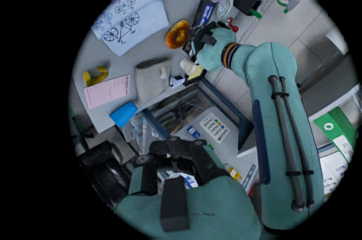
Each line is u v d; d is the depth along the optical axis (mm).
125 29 283
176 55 539
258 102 185
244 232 68
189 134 765
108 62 320
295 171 116
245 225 71
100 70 292
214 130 860
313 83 598
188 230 59
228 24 623
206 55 299
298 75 624
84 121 1436
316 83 560
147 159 152
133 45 332
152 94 564
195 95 1111
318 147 721
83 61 255
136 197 85
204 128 834
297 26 528
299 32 535
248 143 714
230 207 79
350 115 544
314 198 105
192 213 68
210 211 72
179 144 171
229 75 859
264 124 166
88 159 1153
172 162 181
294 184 110
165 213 58
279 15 548
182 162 178
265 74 193
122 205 77
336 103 333
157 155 173
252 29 648
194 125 815
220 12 512
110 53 306
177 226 57
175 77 649
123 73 392
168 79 588
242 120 892
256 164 853
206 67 312
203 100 1123
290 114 148
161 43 424
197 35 341
